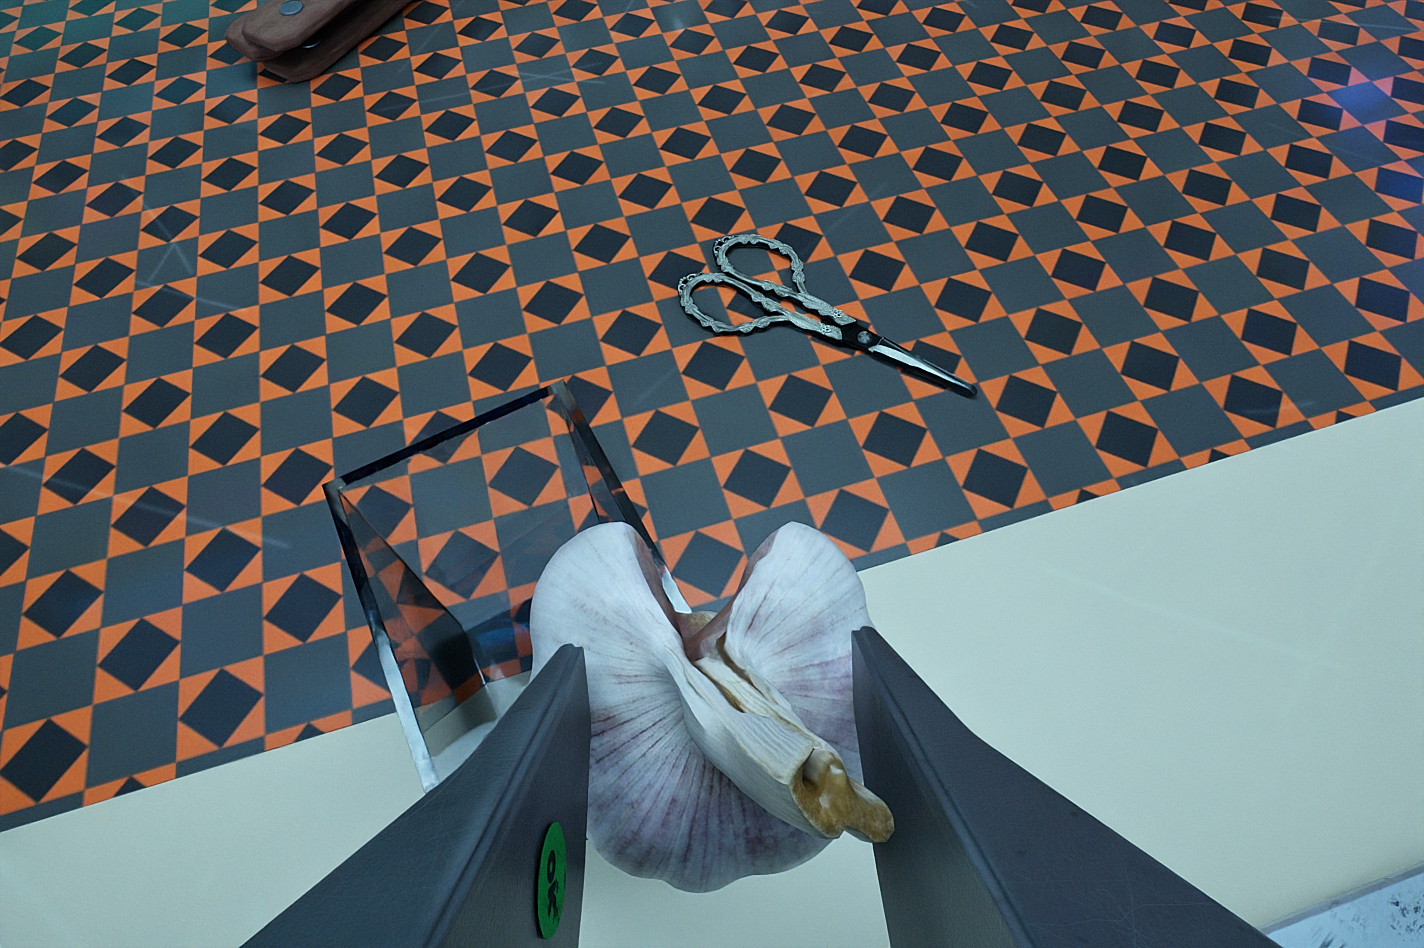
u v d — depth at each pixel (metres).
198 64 0.448
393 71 0.438
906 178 0.381
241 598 0.281
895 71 0.424
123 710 0.262
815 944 0.223
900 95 0.413
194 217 0.383
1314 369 0.317
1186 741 0.247
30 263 0.370
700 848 0.109
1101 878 0.059
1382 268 0.343
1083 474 0.296
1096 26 0.440
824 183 0.381
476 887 0.064
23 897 0.235
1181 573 0.276
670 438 0.309
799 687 0.110
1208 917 0.055
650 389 0.322
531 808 0.079
